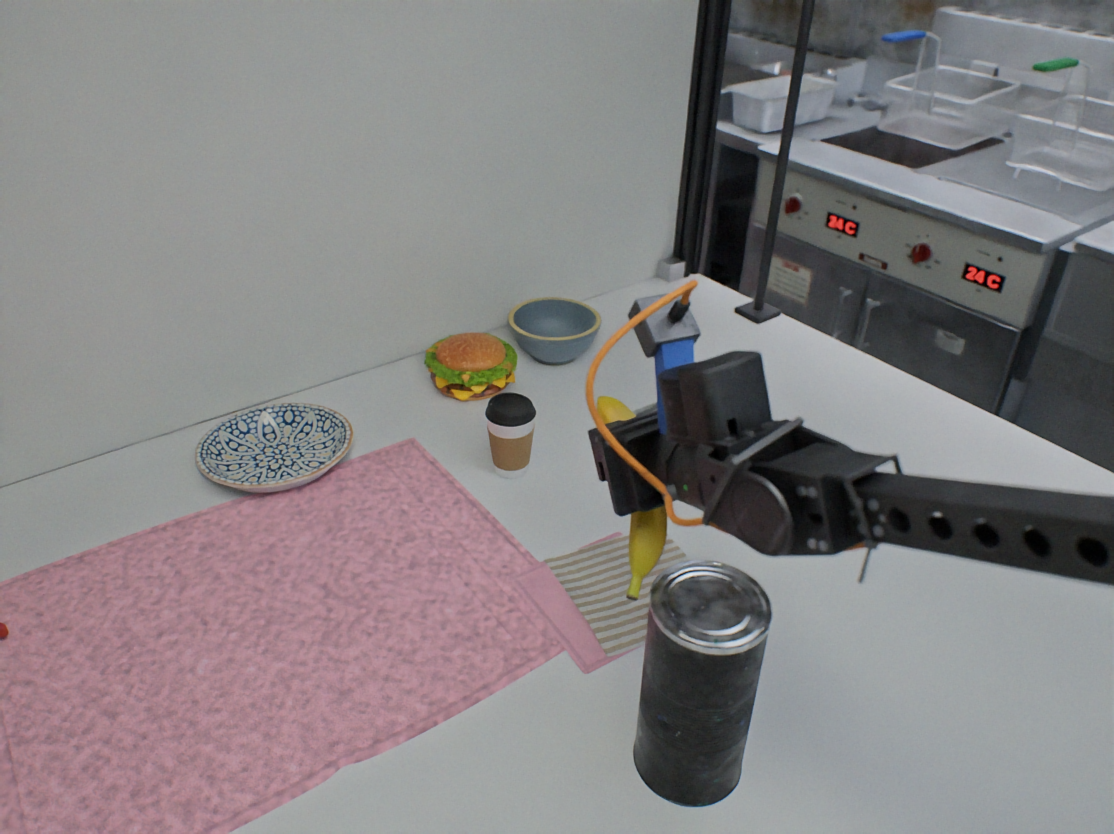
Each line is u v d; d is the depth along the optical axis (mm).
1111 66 2335
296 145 1196
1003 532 453
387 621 973
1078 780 840
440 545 1077
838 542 541
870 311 2328
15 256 1047
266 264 1243
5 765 815
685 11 1511
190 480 1176
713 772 783
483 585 1023
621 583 1034
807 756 853
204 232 1172
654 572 1051
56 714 862
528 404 1162
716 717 743
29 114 994
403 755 841
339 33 1167
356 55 1194
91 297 1120
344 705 881
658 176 1642
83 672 905
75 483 1164
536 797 809
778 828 791
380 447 1249
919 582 1056
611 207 1602
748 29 3355
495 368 1333
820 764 846
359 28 1181
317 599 998
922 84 2757
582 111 1468
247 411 1264
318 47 1159
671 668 730
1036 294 1988
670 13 1493
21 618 963
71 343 1130
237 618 972
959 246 2085
